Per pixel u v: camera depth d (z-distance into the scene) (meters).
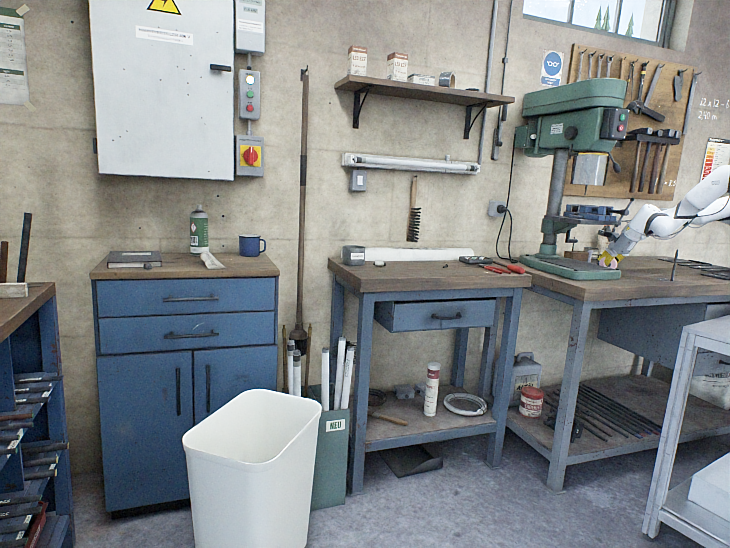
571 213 1.939
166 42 1.509
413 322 1.774
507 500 1.861
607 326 2.485
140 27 1.476
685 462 2.200
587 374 2.744
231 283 1.565
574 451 1.939
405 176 2.092
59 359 1.386
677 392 1.577
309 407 1.543
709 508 1.637
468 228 2.260
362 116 1.968
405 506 1.794
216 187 1.831
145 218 1.768
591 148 1.831
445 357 2.373
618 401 2.430
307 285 2.042
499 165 2.245
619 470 2.107
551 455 1.928
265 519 1.248
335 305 2.032
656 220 1.840
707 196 1.698
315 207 1.982
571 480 2.014
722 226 2.873
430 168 2.081
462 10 2.020
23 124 1.580
